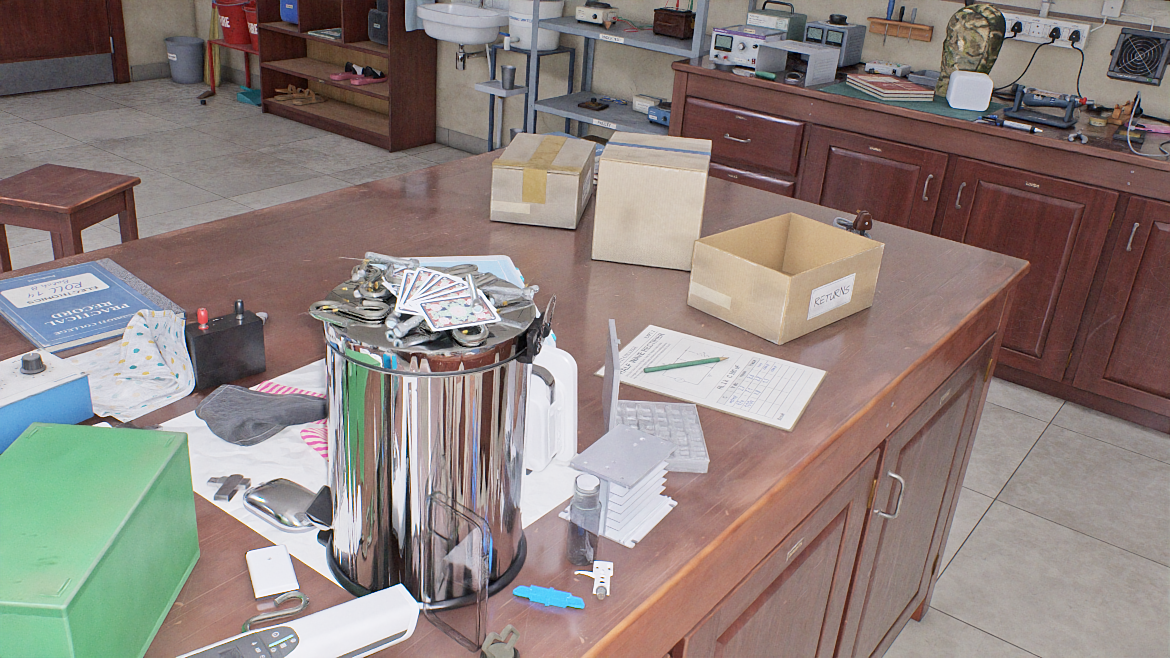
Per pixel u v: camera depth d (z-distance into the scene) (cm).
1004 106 366.9
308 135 591.0
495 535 102.6
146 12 672.0
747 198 238.1
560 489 123.3
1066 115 341.9
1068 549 273.7
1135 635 243.7
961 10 365.0
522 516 108.6
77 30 640.1
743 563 127.7
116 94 644.5
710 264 171.8
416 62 565.1
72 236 281.9
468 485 97.5
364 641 91.6
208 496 116.7
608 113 478.5
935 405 184.7
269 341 153.2
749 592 132.3
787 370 156.9
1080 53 381.0
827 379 155.7
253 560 105.2
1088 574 264.3
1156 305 321.8
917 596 229.1
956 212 351.1
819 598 160.9
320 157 552.7
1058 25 377.7
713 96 395.8
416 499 96.6
